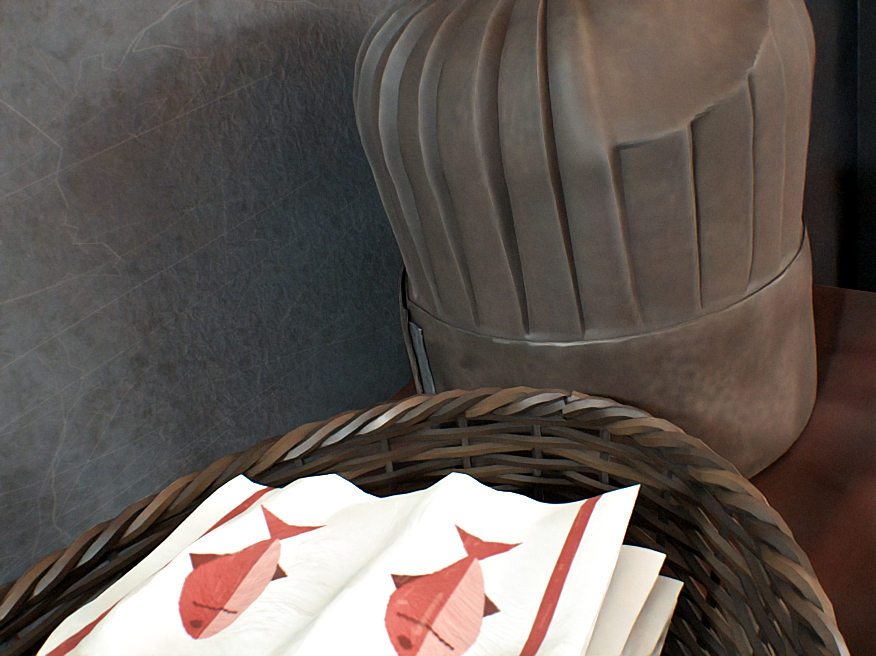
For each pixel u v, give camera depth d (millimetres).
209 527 325
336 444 385
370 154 426
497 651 250
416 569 275
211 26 444
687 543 341
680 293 392
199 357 468
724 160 373
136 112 422
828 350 515
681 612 348
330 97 506
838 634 257
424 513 293
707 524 330
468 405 382
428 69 374
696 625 337
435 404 383
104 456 436
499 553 280
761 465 442
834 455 445
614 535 264
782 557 283
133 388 442
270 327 499
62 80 394
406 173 404
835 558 393
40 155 392
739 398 425
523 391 378
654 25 361
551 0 367
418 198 405
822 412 473
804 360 451
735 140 369
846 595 377
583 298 392
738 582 316
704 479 322
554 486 381
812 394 466
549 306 397
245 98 465
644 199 370
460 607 264
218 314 473
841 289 564
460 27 377
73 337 416
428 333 450
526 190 372
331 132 510
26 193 390
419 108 376
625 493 276
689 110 358
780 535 288
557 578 260
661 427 344
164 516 364
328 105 506
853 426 460
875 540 398
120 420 440
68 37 393
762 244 403
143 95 423
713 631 339
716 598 325
